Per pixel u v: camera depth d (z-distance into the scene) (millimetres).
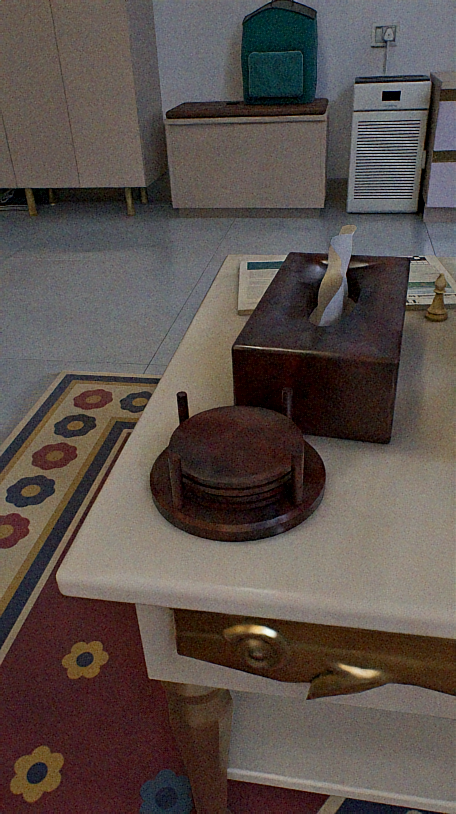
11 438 1325
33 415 1401
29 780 718
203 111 2506
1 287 2131
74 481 1189
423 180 2630
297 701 647
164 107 2863
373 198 2640
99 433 1326
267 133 2516
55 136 2645
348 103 2724
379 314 507
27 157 2713
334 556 384
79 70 2491
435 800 560
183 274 2158
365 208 2668
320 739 611
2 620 915
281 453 418
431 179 2429
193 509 409
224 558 387
